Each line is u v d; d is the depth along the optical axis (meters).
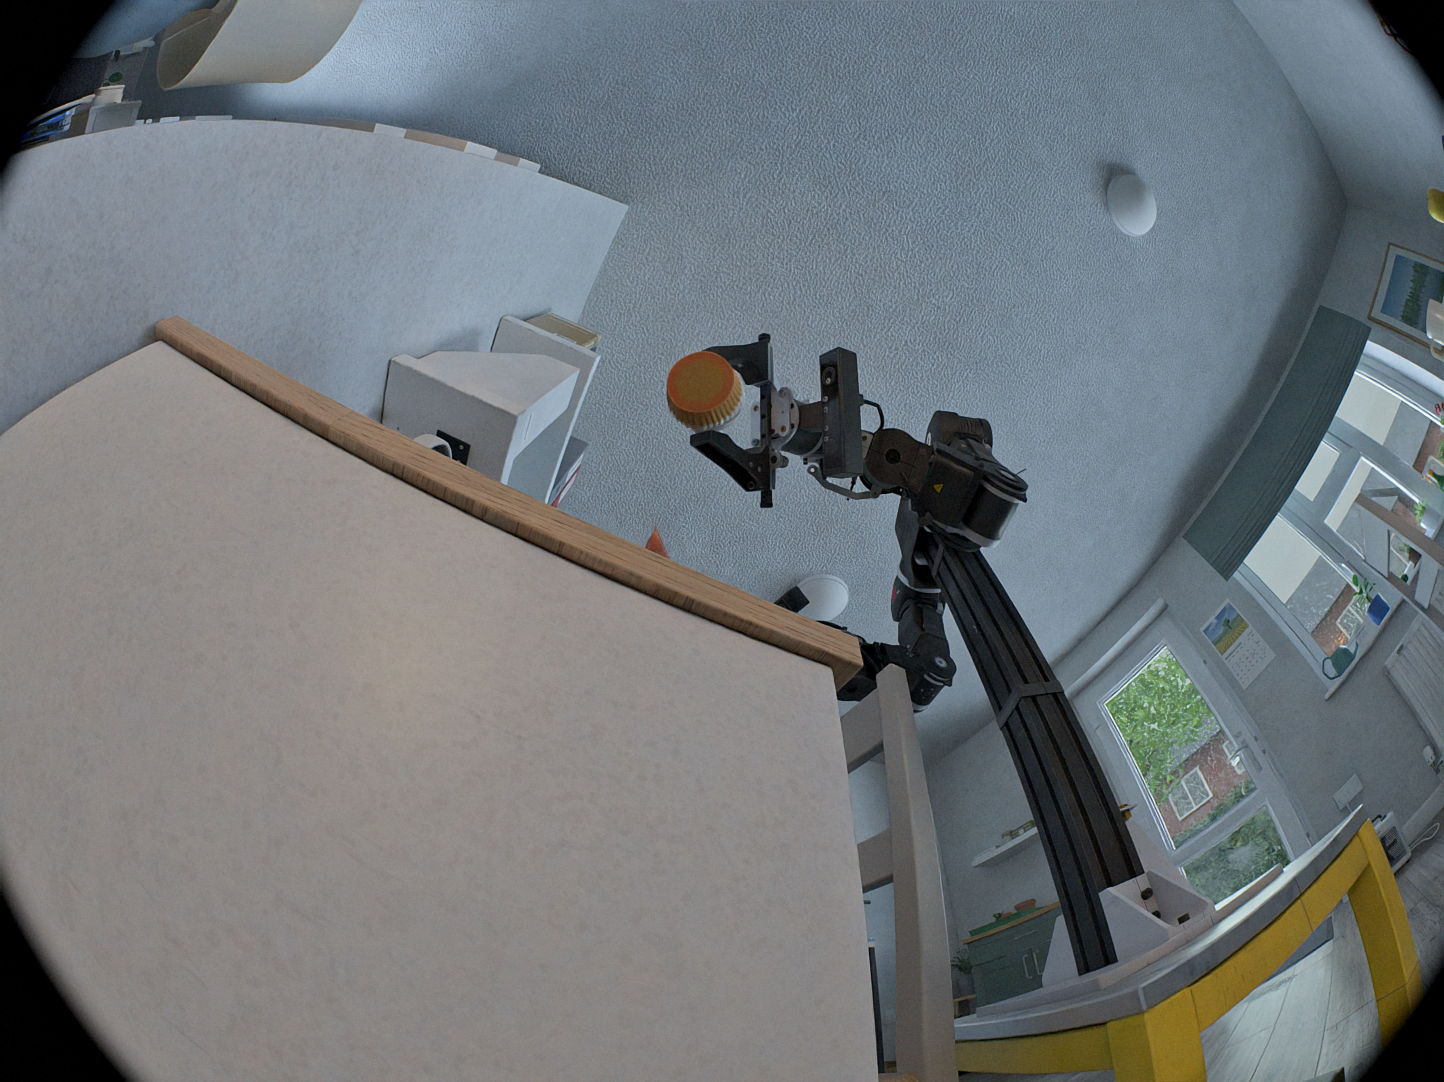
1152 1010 0.078
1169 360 1.539
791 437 0.458
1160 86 0.828
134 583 0.083
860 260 1.478
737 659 0.264
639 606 0.259
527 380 0.814
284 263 0.291
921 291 1.524
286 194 0.237
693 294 1.563
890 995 1.684
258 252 0.245
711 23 0.987
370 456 0.222
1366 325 0.749
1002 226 1.354
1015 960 1.445
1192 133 0.909
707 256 1.488
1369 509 0.319
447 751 0.143
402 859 0.104
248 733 0.095
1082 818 0.311
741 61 1.080
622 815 0.161
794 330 1.630
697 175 1.326
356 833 0.100
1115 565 2.176
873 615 2.358
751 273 1.520
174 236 0.131
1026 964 1.379
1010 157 1.198
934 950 0.237
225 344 0.191
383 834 0.106
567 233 1.053
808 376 1.723
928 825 0.339
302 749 0.107
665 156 1.284
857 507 2.022
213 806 0.068
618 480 1.973
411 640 0.168
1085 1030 0.107
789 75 1.108
